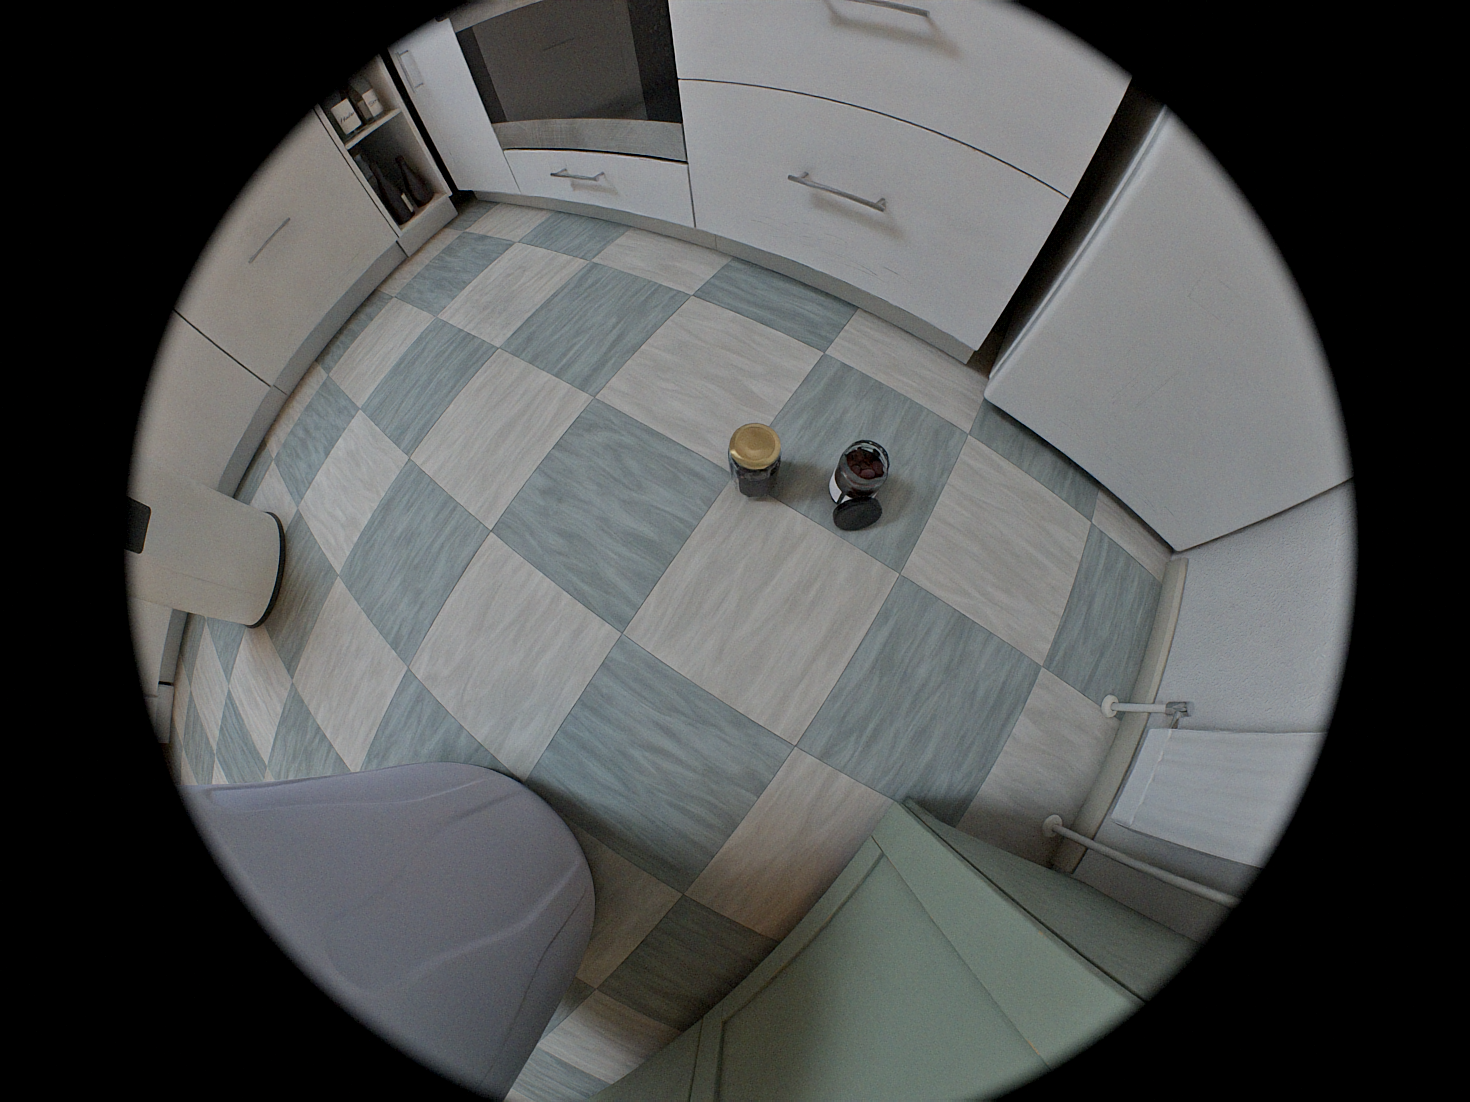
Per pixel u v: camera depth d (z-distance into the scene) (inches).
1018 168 12.74
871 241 22.45
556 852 17.69
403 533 27.17
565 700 24.06
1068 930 6.26
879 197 19.13
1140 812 13.65
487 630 25.22
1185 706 15.25
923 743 22.91
